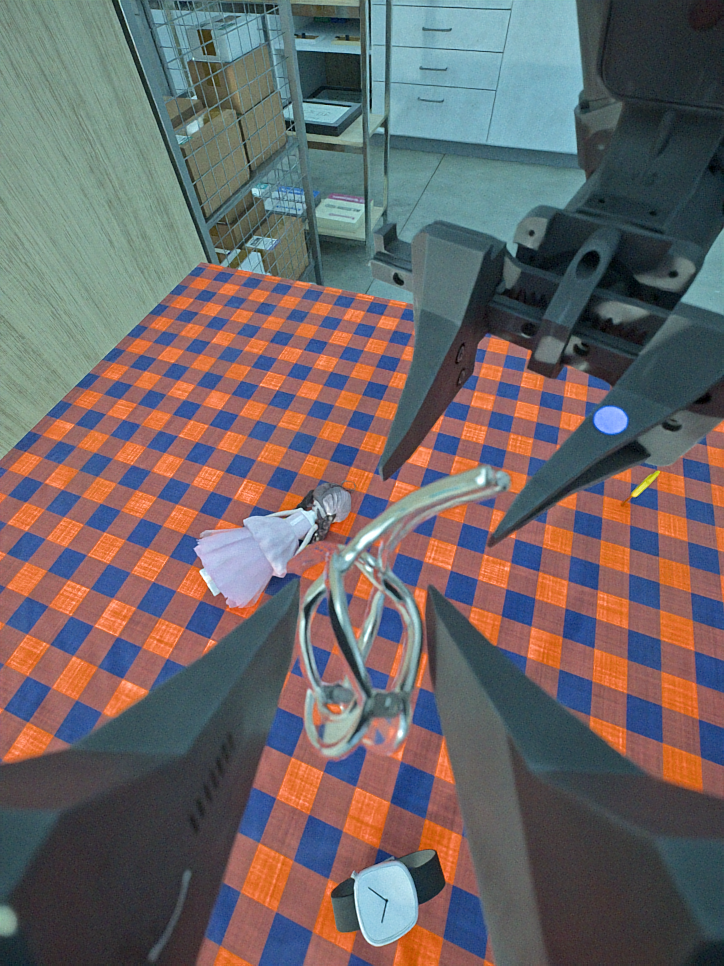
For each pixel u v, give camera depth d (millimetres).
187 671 70
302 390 571
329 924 289
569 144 2477
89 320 870
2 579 432
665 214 122
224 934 287
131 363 609
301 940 285
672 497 466
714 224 138
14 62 633
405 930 253
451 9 2183
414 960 278
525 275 139
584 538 442
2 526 467
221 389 576
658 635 387
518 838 57
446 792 327
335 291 694
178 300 691
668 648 381
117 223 871
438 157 2751
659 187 122
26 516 473
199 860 62
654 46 97
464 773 78
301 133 1451
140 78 849
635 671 371
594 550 434
